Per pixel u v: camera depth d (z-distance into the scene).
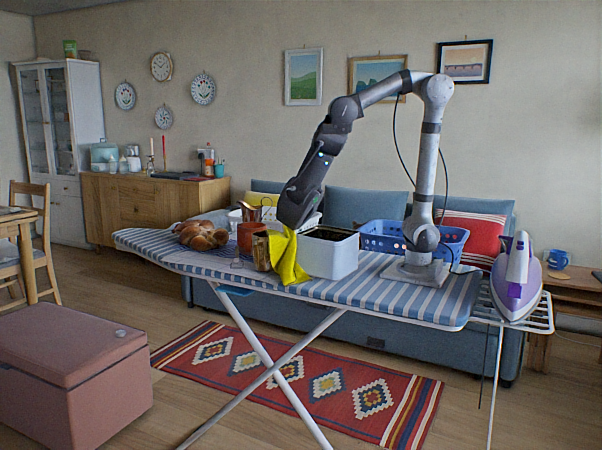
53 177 4.392
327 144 1.047
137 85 4.096
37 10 4.323
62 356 1.705
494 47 2.703
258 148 3.625
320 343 2.625
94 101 4.269
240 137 3.685
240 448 1.787
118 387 1.804
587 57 2.499
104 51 4.204
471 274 1.162
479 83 2.764
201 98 3.773
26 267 2.646
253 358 2.447
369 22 3.018
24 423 1.787
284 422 1.942
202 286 2.957
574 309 2.218
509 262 0.944
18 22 4.463
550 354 2.292
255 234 1.183
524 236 1.026
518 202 2.811
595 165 2.582
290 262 1.108
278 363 1.336
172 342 2.615
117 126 4.319
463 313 0.930
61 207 4.427
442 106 1.034
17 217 2.525
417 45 2.905
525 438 1.849
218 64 3.644
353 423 1.929
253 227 1.363
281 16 3.305
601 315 2.151
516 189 2.801
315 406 2.042
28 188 2.930
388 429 1.893
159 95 3.998
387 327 2.388
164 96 3.973
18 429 1.821
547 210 2.744
